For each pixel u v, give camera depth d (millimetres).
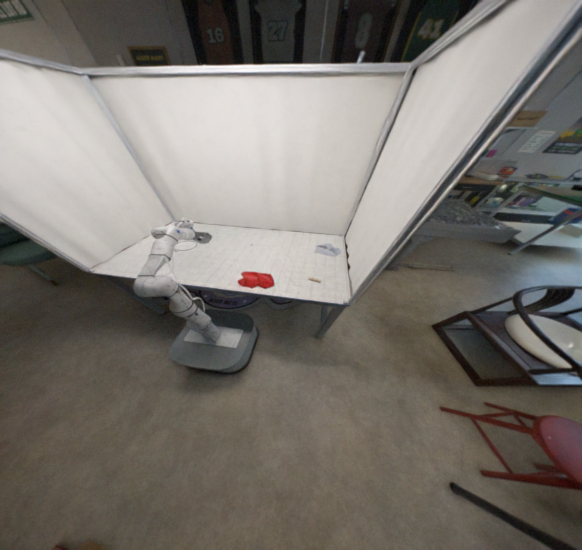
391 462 894
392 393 1130
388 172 737
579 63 1872
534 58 223
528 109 2189
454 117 389
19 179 718
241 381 1167
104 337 1390
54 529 729
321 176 1051
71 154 848
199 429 978
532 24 264
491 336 1090
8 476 835
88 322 1493
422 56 566
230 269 1032
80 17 2105
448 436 975
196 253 1156
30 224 771
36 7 2079
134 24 2089
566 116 2191
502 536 736
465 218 1713
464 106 367
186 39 2126
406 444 947
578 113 2157
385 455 913
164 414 1026
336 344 1382
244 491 814
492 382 1076
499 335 1095
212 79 780
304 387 1147
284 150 962
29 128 713
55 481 826
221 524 745
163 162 1131
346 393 1125
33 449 906
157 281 563
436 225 1590
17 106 679
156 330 1446
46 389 1111
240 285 929
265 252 1181
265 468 870
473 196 3101
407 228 444
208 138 973
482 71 336
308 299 861
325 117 827
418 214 409
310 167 1016
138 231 1253
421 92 596
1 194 681
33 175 753
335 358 1297
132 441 936
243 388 1136
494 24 334
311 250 1211
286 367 1241
